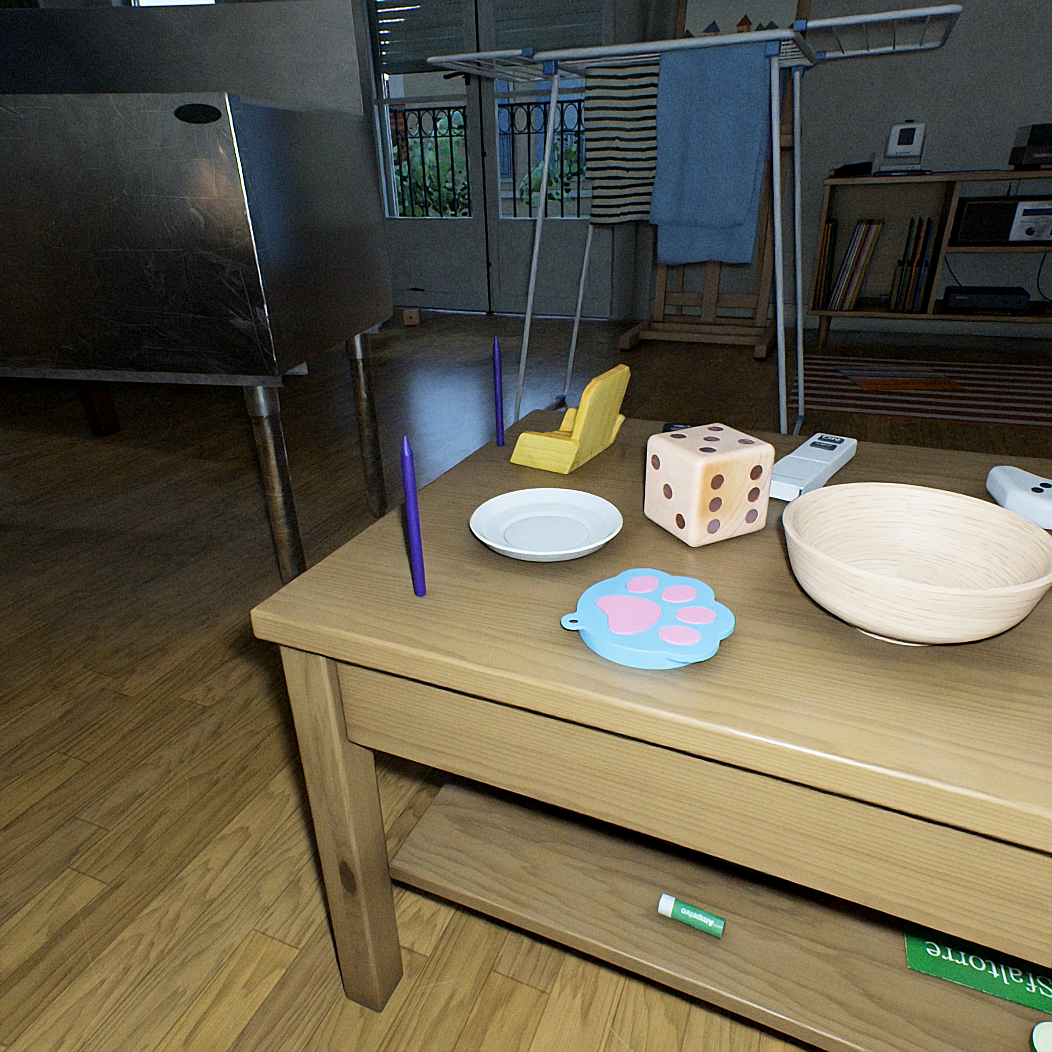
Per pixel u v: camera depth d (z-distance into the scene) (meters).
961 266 3.080
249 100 0.949
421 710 0.501
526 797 0.697
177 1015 0.678
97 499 1.750
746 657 0.439
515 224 3.686
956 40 2.813
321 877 0.800
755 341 2.957
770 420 2.189
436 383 2.657
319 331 1.165
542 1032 0.655
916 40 2.855
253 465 1.936
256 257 0.980
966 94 2.861
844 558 0.510
